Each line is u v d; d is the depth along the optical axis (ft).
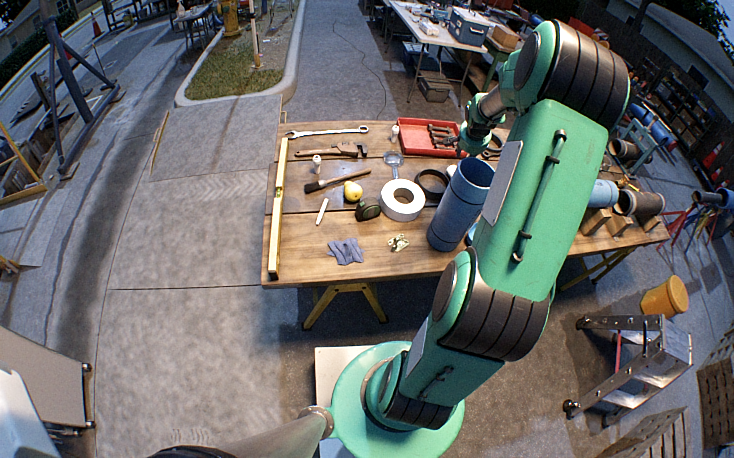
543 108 0.735
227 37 10.779
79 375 3.513
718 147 10.053
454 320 0.960
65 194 6.002
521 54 0.835
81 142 6.843
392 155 4.004
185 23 12.713
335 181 3.578
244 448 0.366
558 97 0.711
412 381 1.308
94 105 8.597
